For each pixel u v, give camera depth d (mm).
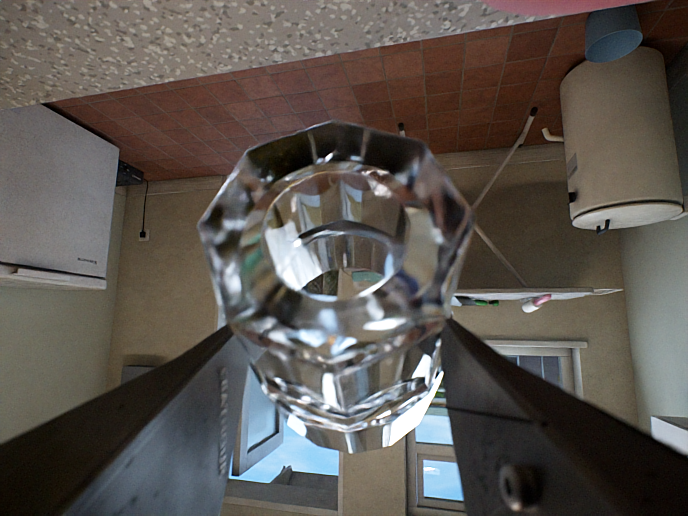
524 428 60
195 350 80
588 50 1354
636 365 1912
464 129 2070
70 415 57
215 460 81
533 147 2228
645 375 1830
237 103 1856
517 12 86
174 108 1905
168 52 188
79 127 1996
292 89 1741
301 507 2241
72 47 185
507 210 2221
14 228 1676
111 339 2748
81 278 1977
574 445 51
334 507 2228
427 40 1436
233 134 2157
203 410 75
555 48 1468
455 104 1843
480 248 2224
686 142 1478
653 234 1725
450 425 94
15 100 230
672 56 1503
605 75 1420
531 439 58
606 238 2072
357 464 2202
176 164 2565
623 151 1356
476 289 1787
